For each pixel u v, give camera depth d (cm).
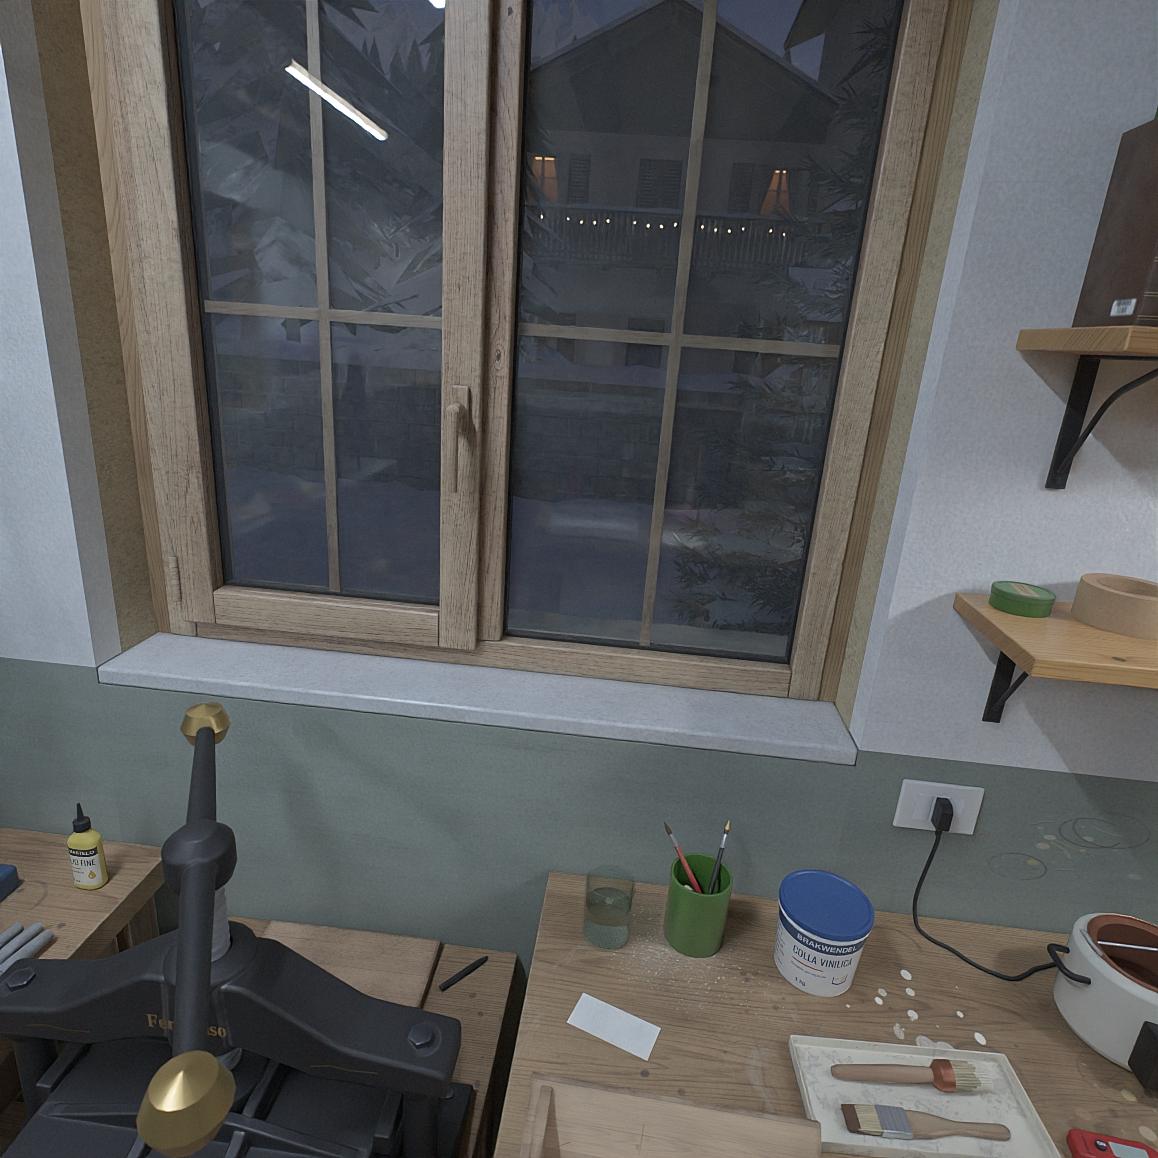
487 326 109.1
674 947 105.8
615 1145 74.1
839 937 95.4
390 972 118.3
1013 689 99.1
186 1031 55.1
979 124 87.0
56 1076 84.0
